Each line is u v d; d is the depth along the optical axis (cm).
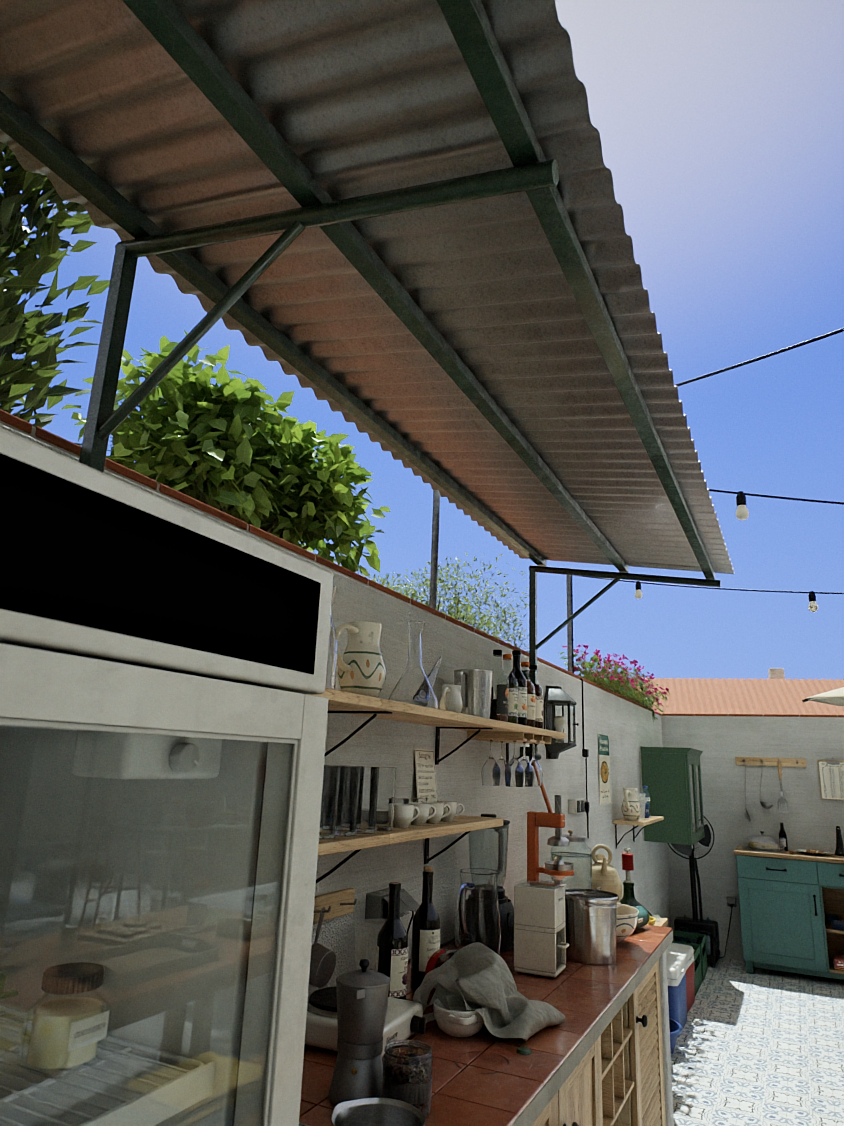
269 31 92.8
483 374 174.6
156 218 138.4
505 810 309.3
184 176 124.9
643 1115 234.8
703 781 666.8
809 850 601.3
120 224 134.1
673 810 561.5
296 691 85.8
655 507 248.3
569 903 233.3
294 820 80.3
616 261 124.2
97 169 127.5
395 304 144.1
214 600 72.2
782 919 578.6
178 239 130.6
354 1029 130.5
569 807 391.9
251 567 77.7
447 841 256.5
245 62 99.0
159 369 124.6
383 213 112.5
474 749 284.8
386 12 87.2
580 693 435.7
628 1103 225.0
